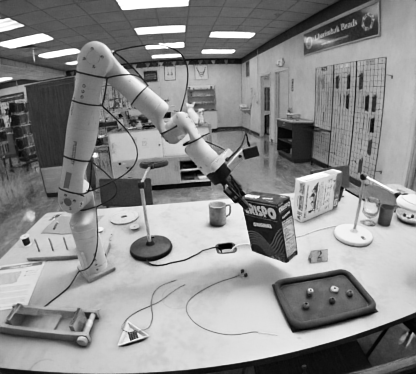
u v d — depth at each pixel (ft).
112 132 11.045
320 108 14.867
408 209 2.176
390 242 3.064
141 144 11.460
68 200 2.265
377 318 1.932
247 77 30.309
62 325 1.978
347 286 2.354
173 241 3.425
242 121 35.213
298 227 3.654
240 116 35.019
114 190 5.460
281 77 21.494
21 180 15.426
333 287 2.316
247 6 12.807
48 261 2.920
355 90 10.717
